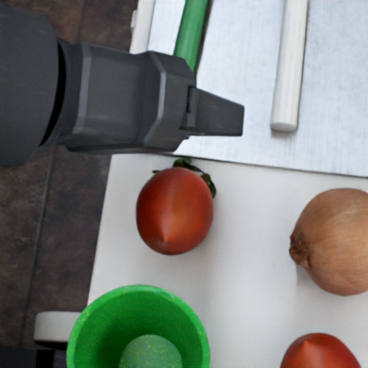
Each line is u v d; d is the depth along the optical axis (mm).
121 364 518
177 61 415
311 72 583
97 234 1361
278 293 535
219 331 529
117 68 399
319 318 528
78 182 1393
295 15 572
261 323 529
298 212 553
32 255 1354
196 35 574
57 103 398
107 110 396
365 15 597
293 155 562
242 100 578
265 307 532
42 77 371
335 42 590
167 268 545
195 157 566
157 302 449
